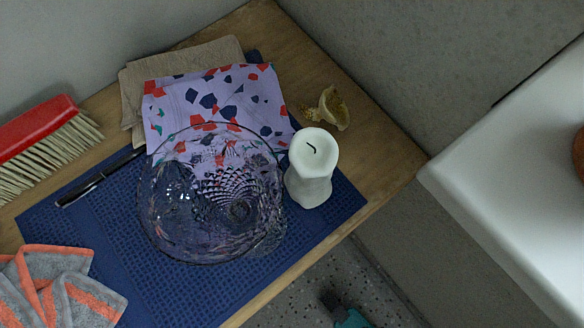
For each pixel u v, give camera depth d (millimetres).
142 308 314
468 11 219
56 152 361
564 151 209
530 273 187
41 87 352
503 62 221
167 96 350
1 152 312
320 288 1059
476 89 256
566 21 175
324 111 341
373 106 390
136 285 321
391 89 355
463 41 238
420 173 222
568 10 171
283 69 410
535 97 223
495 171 205
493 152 210
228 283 320
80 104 397
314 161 251
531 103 221
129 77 396
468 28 227
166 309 313
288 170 333
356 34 345
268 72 366
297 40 426
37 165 351
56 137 359
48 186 361
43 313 300
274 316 1032
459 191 201
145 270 326
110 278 324
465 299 572
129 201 351
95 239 338
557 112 219
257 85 362
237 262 327
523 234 192
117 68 397
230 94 357
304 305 1042
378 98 390
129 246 335
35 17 294
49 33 313
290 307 1041
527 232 192
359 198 348
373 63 352
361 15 318
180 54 399
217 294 317
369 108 390
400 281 919
